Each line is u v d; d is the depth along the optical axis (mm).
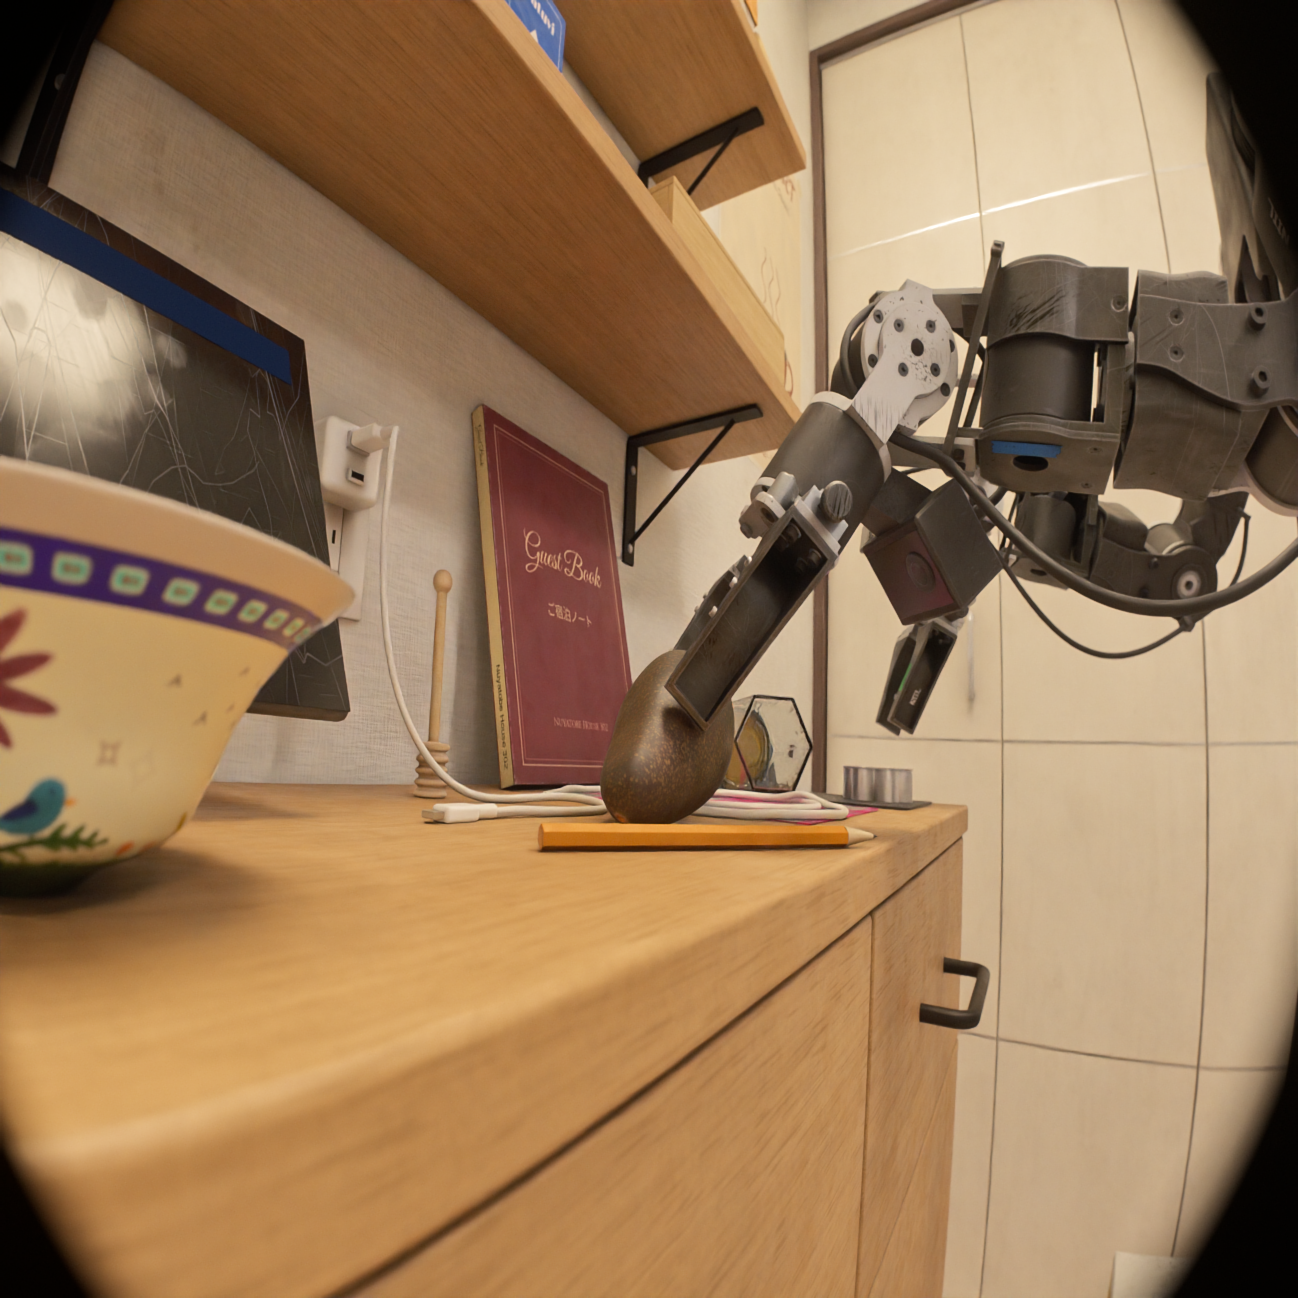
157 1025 70
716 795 561
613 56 676
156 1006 75
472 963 107
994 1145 1110
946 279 1324
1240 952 926
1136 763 1055
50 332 198
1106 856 1067
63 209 213
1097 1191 1003
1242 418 249
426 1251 82
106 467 206
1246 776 953
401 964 103
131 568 86
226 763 385
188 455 238
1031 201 1235
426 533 523
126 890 122
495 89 361
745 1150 171
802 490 330
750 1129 174
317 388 436
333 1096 67
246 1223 58
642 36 653
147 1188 50
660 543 845
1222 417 247
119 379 220
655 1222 130
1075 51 1197
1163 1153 951
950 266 1321
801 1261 212
